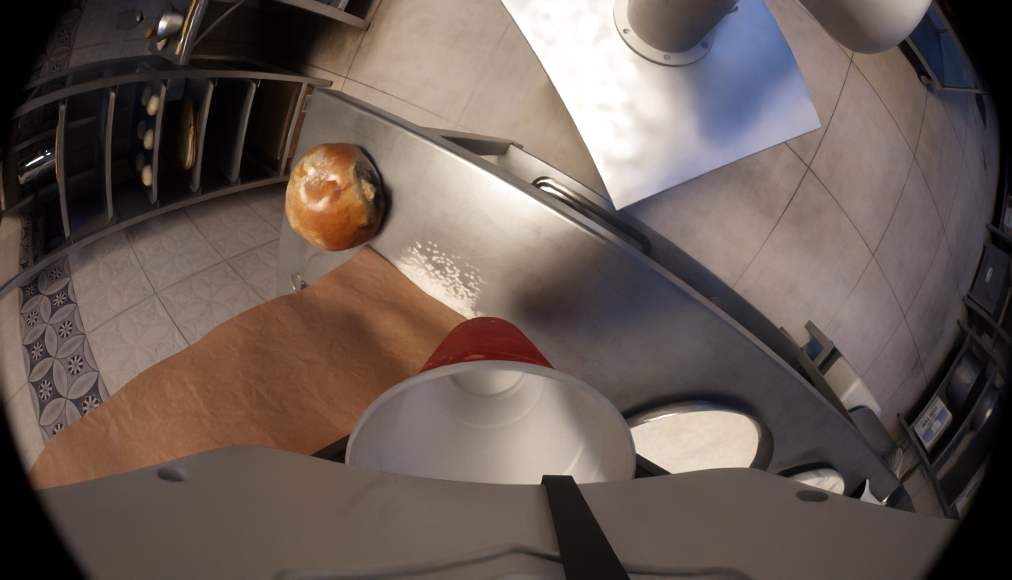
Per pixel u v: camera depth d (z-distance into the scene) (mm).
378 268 278
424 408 131
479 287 278
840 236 800
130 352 395
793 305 961
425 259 281
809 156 757
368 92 1103
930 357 657
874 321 823
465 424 149
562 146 1018
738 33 241
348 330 206
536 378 160
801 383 227
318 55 1082
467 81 1007
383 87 1082
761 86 259
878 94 502
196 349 121
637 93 312
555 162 1044
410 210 268
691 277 867
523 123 1021
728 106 284
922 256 601
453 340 122
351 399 166
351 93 1120
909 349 743
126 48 334
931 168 438
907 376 775
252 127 1161
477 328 133
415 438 112
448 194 254
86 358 262
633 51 293
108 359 326
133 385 76
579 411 99
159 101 435
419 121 1104
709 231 981
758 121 278
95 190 509
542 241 249
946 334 554
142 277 547
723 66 267
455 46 964
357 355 196
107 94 296
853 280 825
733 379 246
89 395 225
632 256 236
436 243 273
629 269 238
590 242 239
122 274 489
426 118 1093
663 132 321
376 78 1074
